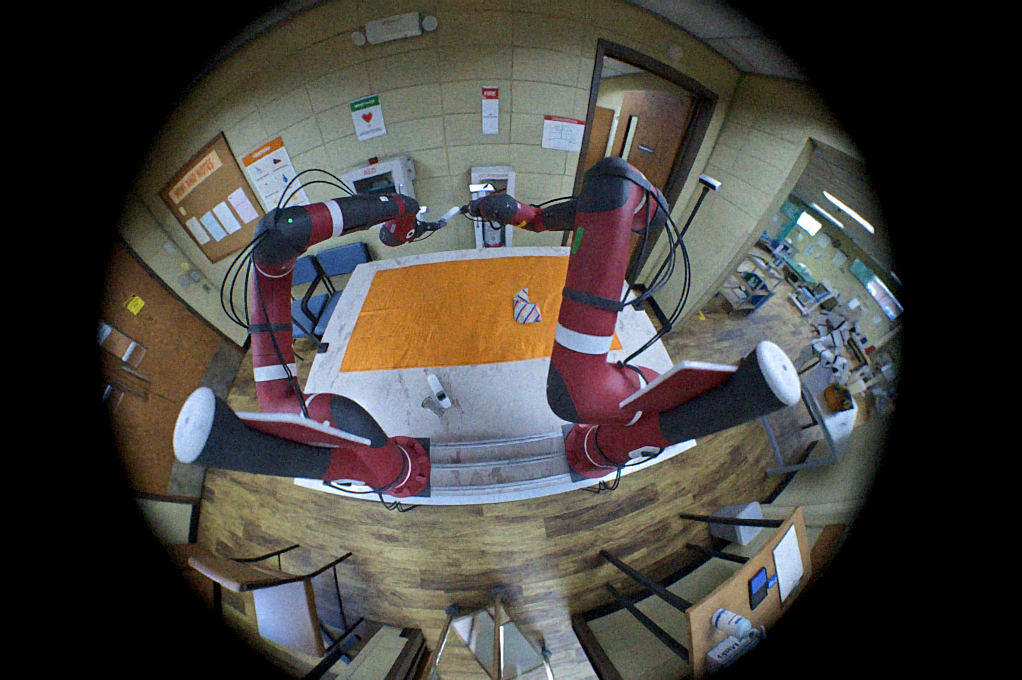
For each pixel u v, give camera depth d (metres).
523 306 0.964
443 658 0.435
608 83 1.647
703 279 1.410
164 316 0.633
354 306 1.012
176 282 0.742
